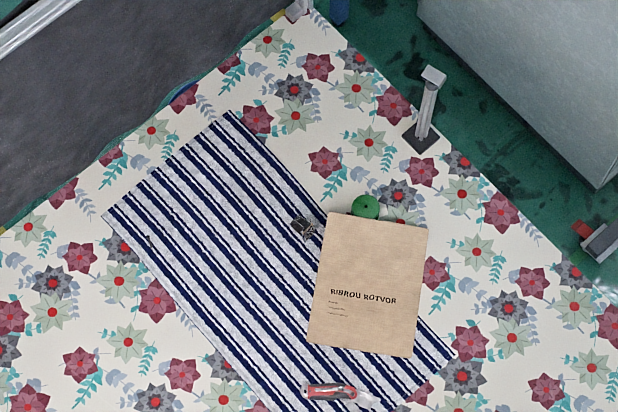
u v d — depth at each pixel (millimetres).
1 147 2437
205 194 2717
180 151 2751
